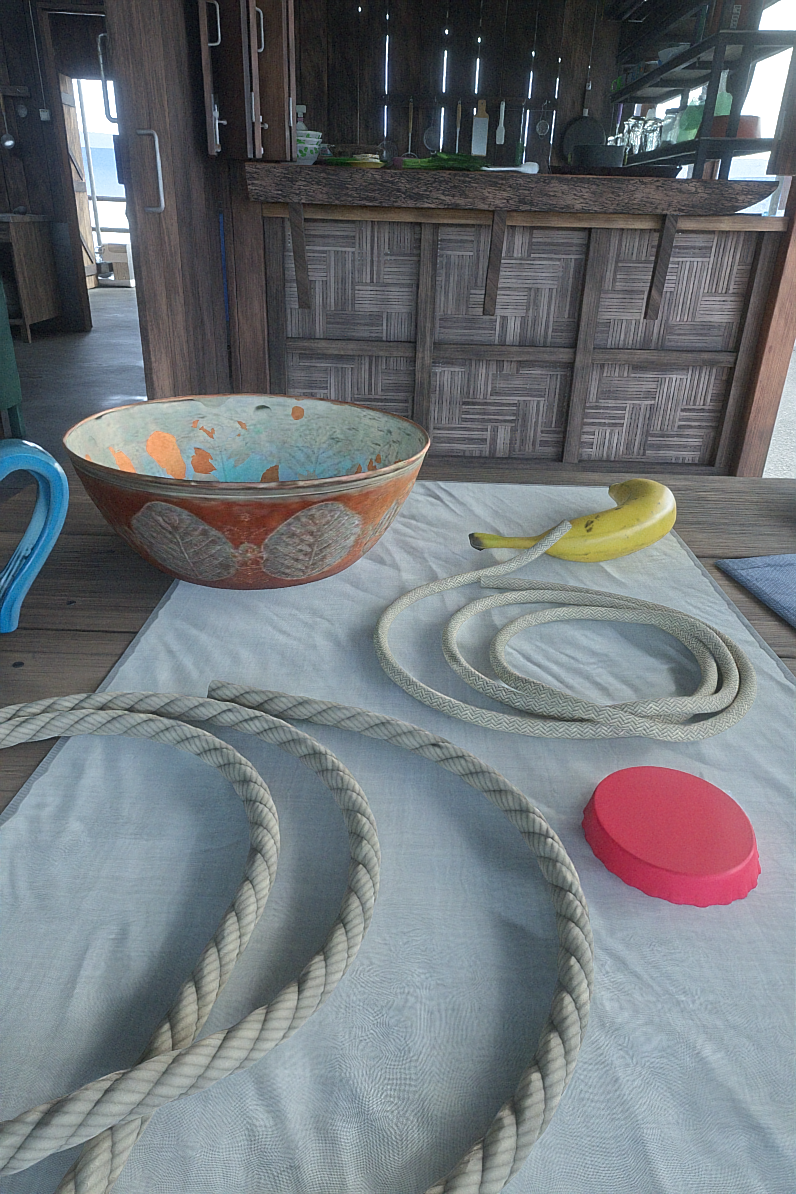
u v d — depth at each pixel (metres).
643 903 0.273
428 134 4.921
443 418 3.160
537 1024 0.231
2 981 0.239
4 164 5.965
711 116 2.847
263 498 0.418
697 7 3.016
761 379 2.956
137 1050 0.221
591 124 4.837
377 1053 0.222
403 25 4.701
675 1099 0.214
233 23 2.364
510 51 4.742
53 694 0.378
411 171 2.496
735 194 2.685
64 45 8.622
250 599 0.473
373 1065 0.219
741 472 3.103
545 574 0.520
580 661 0.419
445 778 0.329
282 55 2.450
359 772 0.330
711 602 0.489
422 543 0.561
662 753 0.349
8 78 5.744
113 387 4.595
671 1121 0.209
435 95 4.820
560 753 0.347
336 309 2.999
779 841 0.302
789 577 0.520
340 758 0.338
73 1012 0.231
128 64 1.881
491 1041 0.226
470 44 4.732
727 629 0.458
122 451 0.551
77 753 0.337
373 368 3.085
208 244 2.645
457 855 0.290
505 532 0.586
